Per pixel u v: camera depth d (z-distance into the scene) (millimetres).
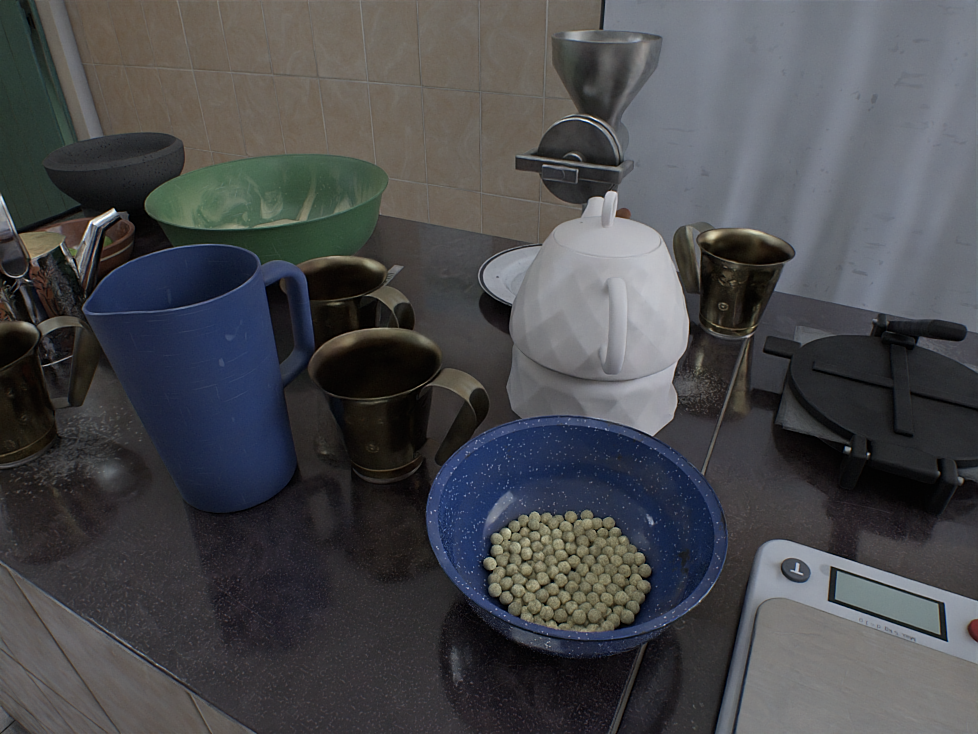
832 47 798
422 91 1885
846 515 471
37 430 517
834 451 532
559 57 705
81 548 447
